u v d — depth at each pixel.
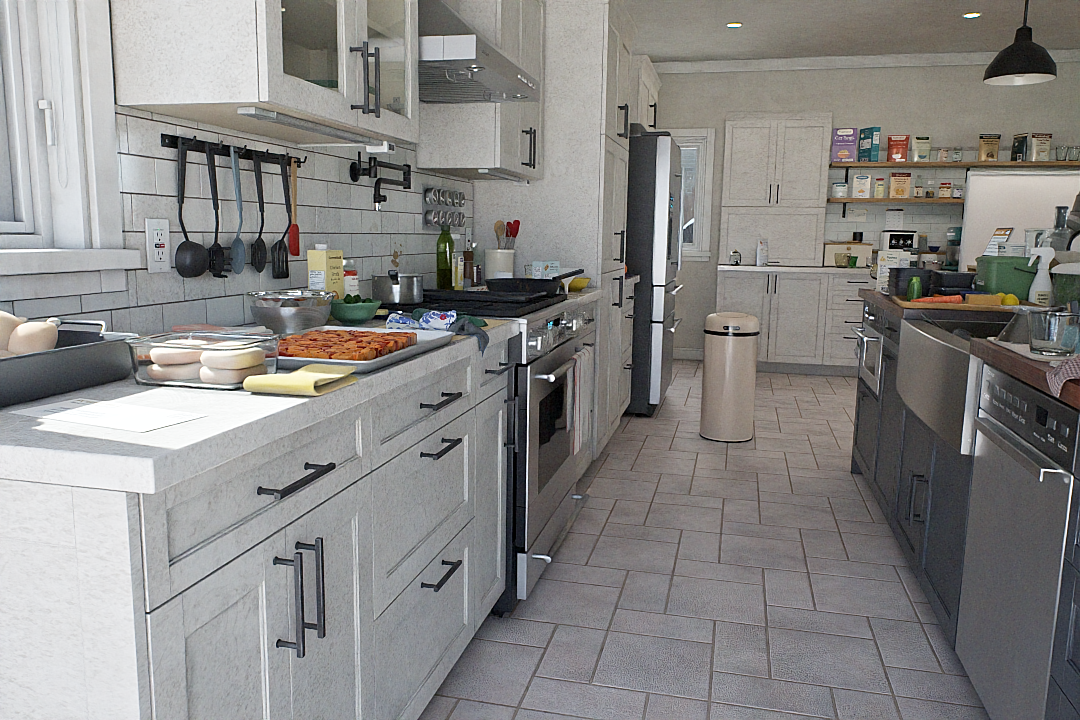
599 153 3.678
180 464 0.927
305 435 1.262
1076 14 5.646
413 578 1.733
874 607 2.625
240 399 1.194
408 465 1.673
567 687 2.133
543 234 3.791
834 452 4.514
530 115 3.508
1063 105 6.771
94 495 0.904
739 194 7.098
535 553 2.518
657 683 2.159
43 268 1.449
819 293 6.867
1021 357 1.721
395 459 1.606
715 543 3.149
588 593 2.692
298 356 1.472
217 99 1.598
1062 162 6.621
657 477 3.994
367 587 1.510
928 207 7.112
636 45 6.787
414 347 1.593
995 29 6.083
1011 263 3.092
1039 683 1.557
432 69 2.464
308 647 1.305
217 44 1.582
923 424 2.613
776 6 5.571
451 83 2.679
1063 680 1.450
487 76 2.516
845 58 7.055
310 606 1.321
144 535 0.924
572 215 3.747
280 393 1.227
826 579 2.834
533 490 2.483
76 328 1.575
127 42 1.626
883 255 3.751
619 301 4.119
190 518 1.014
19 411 1.088
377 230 2.853
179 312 1.864
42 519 0.926
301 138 2.206
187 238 1.850
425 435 1.757
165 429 1.010
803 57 7.119
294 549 1.247
